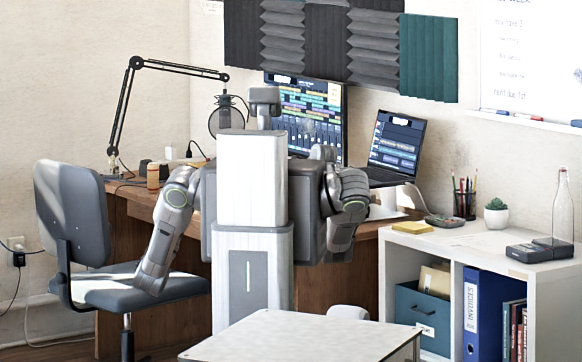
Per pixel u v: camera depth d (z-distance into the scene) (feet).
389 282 17.849
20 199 22.195
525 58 17.685
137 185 20.840
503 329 16.489
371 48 19.919
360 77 20.088
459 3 18.613
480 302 16.703
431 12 19.036
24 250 22.178
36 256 22.387
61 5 22.389
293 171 15.705
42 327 22.460
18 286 22.100
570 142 17.226
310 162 16.045
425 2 19.119
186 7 23.568
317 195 15.718
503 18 17.948
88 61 22.684
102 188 18.555
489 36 18.154
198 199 16.073
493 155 18.251
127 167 23.148
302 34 21.011
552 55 17.334
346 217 16.171
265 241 15.348
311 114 20.258
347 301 18.046
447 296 17.603
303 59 21.047
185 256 22.316
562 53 17.208
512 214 18.035
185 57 23.607
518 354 16.363
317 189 15.714
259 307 15.399
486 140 18.337
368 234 18.081
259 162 15.355
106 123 22.908
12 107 22.046
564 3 17.148
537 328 15.866
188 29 23.610
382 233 17.804
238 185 15.411
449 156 18.887
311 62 20.950
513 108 17.882
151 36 23.254
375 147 19.506
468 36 18.509
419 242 17.275
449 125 18.861
